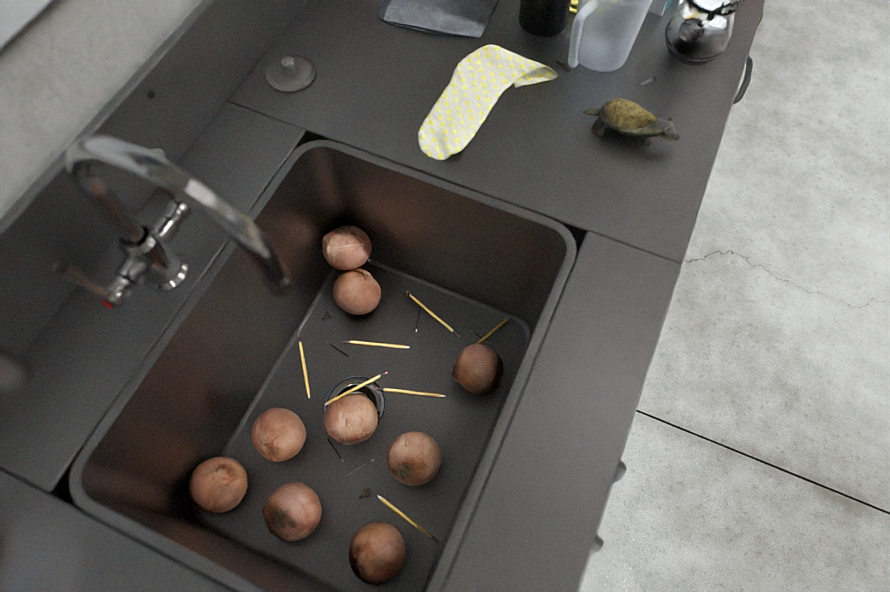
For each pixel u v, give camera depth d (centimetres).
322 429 92.0
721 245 180.9
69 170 54.4
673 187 79.8
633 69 89.2
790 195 189.0
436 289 102.6
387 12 93.8
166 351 70.3
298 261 92.1
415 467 83.1
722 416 157.9
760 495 149.2
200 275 73.9
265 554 84.1
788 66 213.4
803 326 169.3
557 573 59.3
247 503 87.3
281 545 84.8
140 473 73.7
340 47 91.1
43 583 58.8
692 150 82.5
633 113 79.5
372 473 89.2
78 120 66.7
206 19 76.7
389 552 78.1
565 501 62.3
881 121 202.3
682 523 146.3
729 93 87.1
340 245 93.3
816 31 221.2
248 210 78.2
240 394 89.7
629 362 69.0
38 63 60.1
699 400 159.8
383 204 89.1
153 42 72.3
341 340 98.5
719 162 194.6
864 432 156.1
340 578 82.9
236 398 89.0
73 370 68.4
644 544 144.2
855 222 184.6
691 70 89.1
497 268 90.5
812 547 143.9
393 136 83.5
